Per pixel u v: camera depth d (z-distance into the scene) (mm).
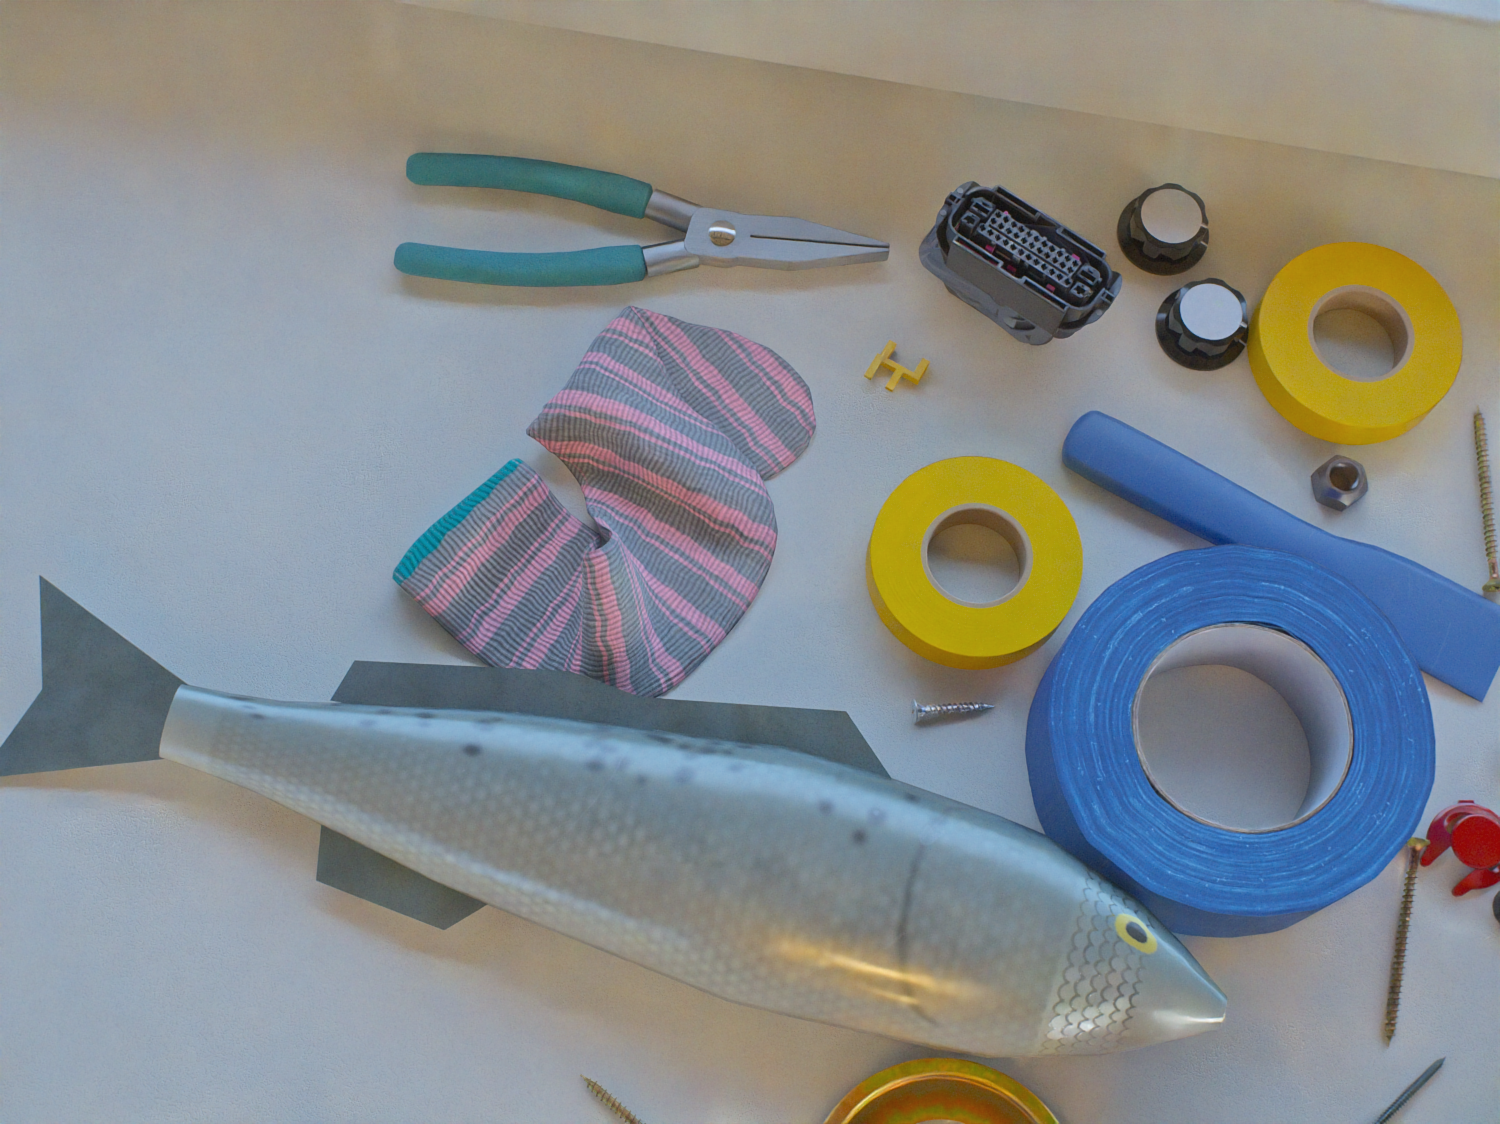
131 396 886
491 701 824
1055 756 806
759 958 787
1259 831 801
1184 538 888
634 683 848
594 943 807
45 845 830
